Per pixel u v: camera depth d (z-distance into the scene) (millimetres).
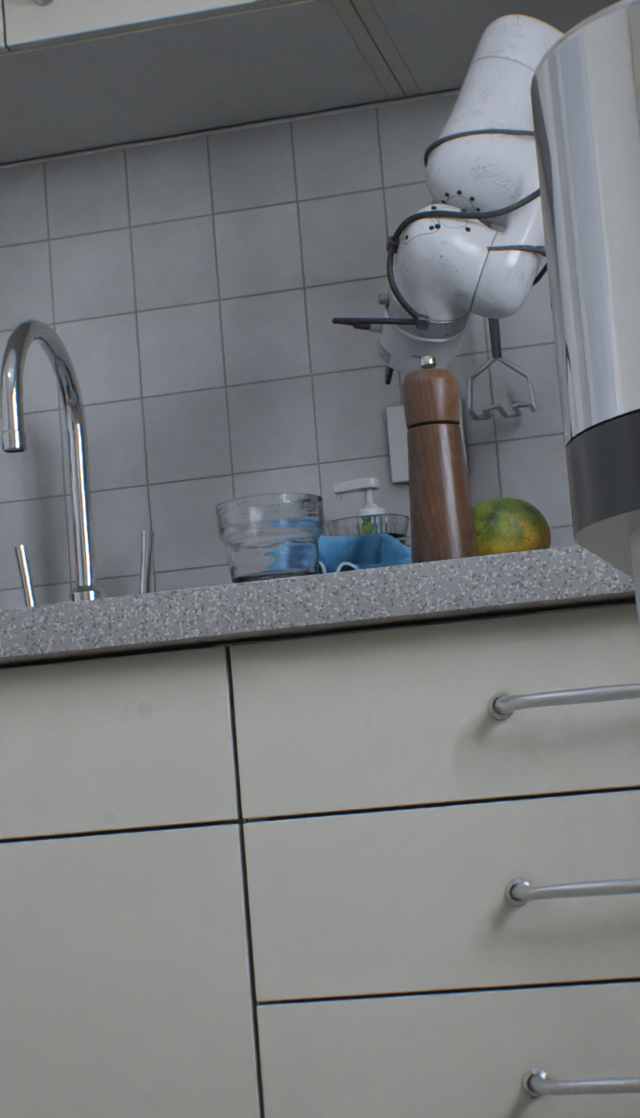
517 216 1781
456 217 1769
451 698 1591
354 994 1583
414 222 1778
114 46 2046
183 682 1645
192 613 1608
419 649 1602
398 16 2030
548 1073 1541
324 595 1584
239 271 2282
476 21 2059
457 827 1579
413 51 2125
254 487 2249
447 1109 1556
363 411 2229
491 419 2194
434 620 1622
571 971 1546
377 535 1736
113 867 1641
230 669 1650
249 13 1992
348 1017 1582
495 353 2154
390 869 1588
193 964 1617
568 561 1541
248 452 2255
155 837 1636
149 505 2276
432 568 1566
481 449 2193
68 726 1664
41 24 2019
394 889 1585
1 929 1658
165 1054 1614
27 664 1712
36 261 2343
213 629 1602
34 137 2288
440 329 1816
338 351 2244
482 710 1584
